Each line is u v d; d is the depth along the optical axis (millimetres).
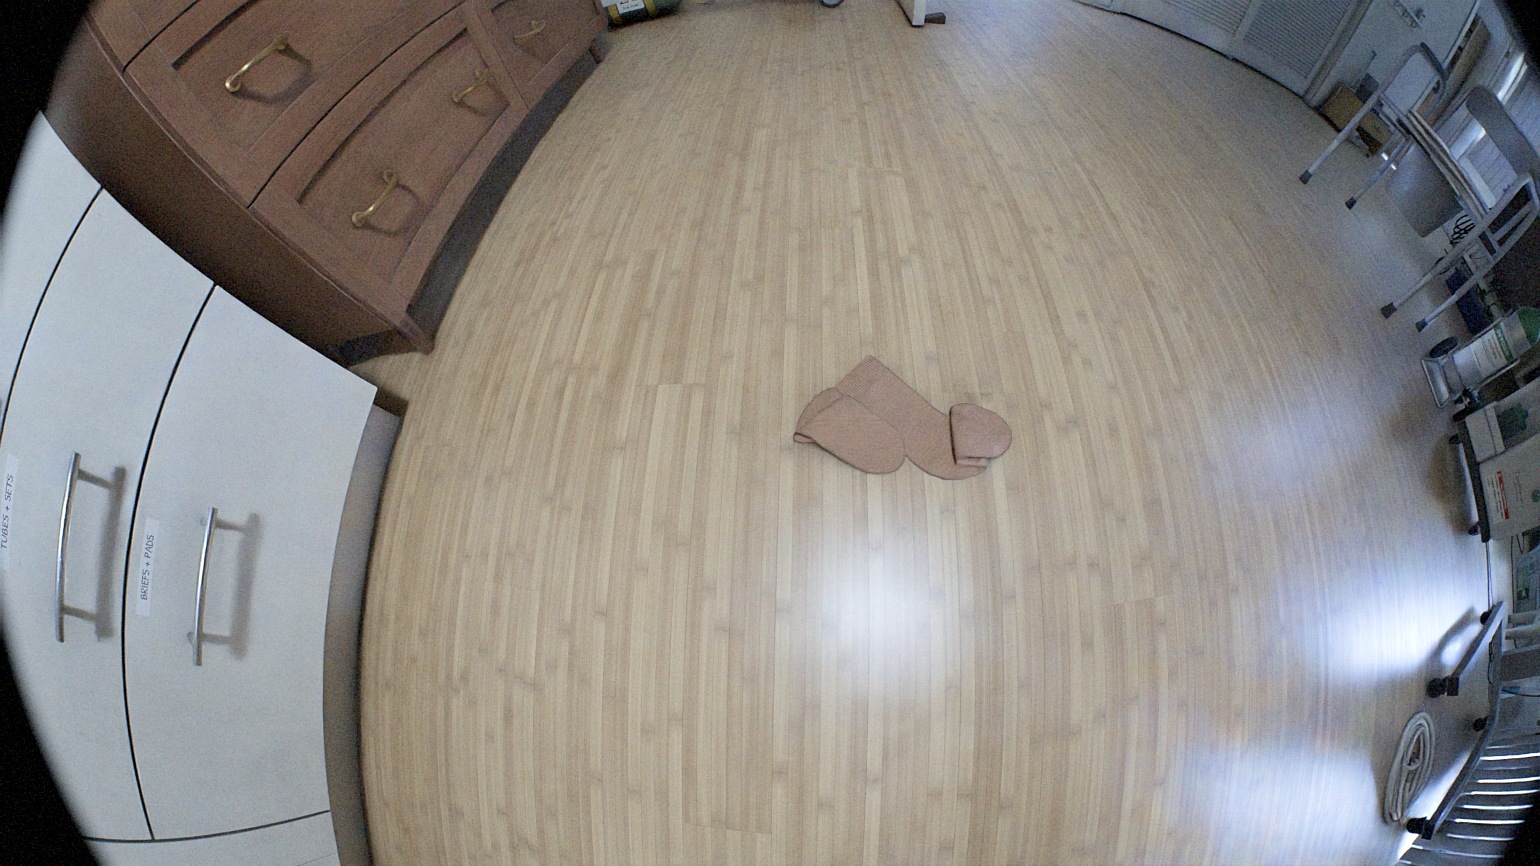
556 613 407
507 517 453
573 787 331
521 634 399
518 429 497
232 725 134
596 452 476
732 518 436
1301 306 484
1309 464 380
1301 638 296
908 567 404
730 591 408
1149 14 1082
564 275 593
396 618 406
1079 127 679
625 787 333
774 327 520
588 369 521
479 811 311
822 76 778
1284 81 1016
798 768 337
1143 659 337
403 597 417
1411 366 400
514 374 531
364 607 412
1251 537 362
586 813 319
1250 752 259
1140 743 301
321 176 281
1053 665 351
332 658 338
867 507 430
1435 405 348
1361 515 330
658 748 350
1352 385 412
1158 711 311
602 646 392
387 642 393
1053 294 513
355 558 417
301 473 307
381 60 301
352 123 297
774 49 865
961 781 317
